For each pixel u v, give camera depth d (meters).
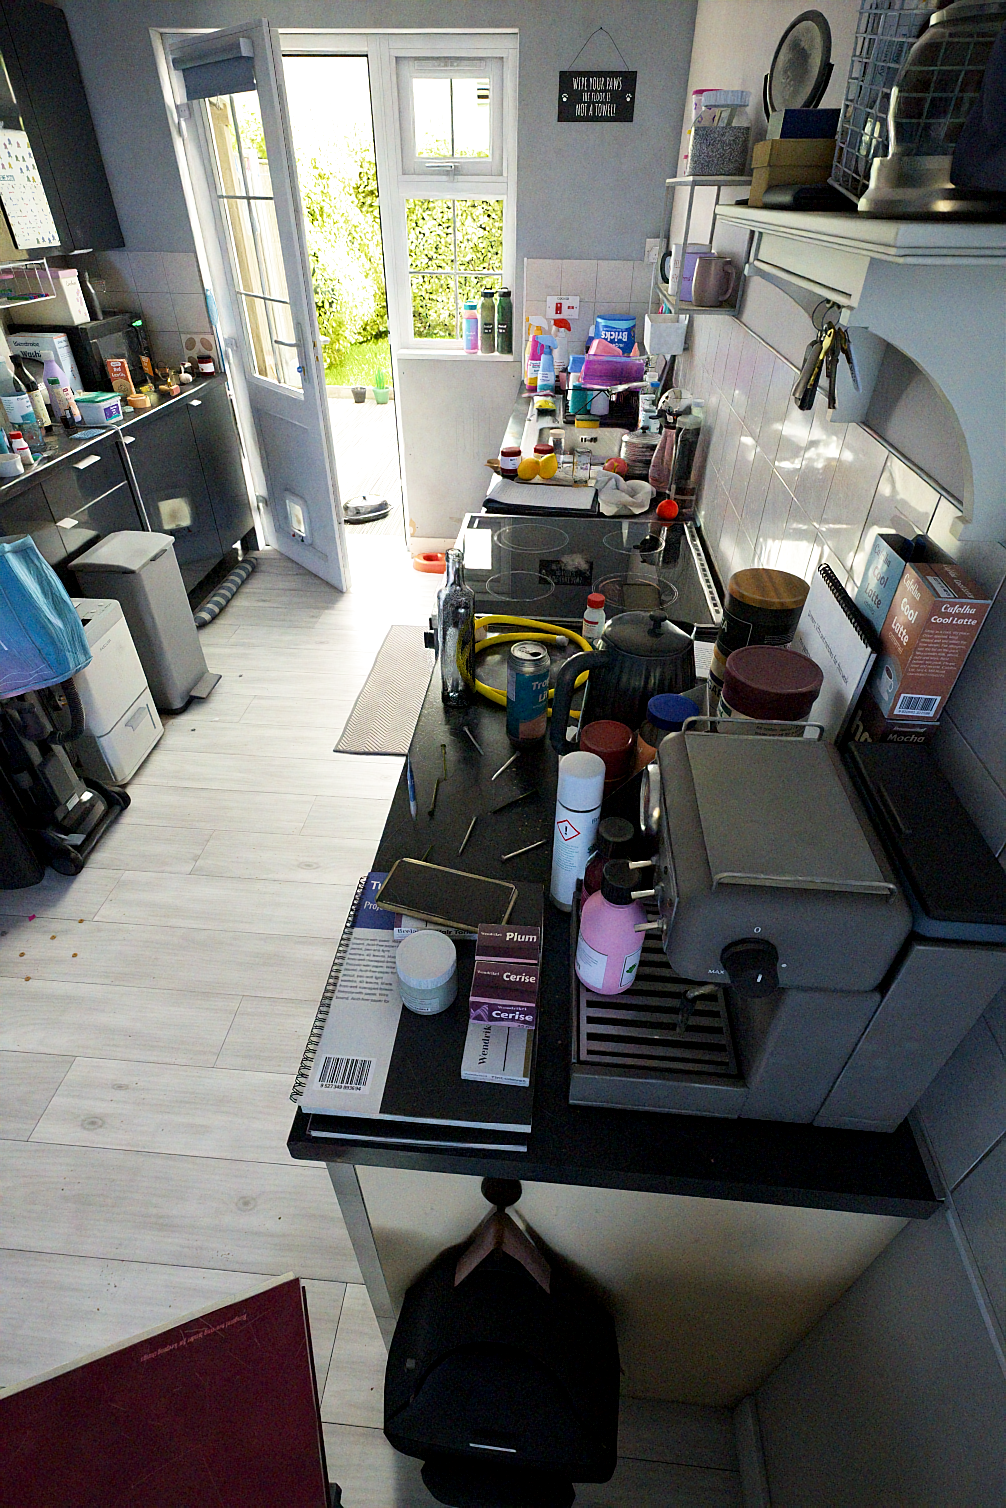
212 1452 0.673
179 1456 0.671
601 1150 0.679
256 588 3.699
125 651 2.397
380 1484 1.148
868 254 0.458
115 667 2.344
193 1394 0.705
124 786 2.469
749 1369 1.069
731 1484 1.151
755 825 0.573
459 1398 0.777
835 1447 0.858
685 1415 1.215
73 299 2.897
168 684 2.722
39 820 2.117
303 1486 0.656
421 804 1.059
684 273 1.769
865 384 0.912
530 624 1.466
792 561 1.169
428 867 0.869
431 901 0.827
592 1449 0.813
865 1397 0.791
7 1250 1.395
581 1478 0.884
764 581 0.970
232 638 3.286
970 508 0.610
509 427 2.748
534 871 0.956
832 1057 0.615
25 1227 1.425
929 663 0.639
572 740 1.136
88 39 2.834
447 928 0.809
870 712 0.712
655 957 0.773
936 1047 0.593
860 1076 0.629
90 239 2.991
